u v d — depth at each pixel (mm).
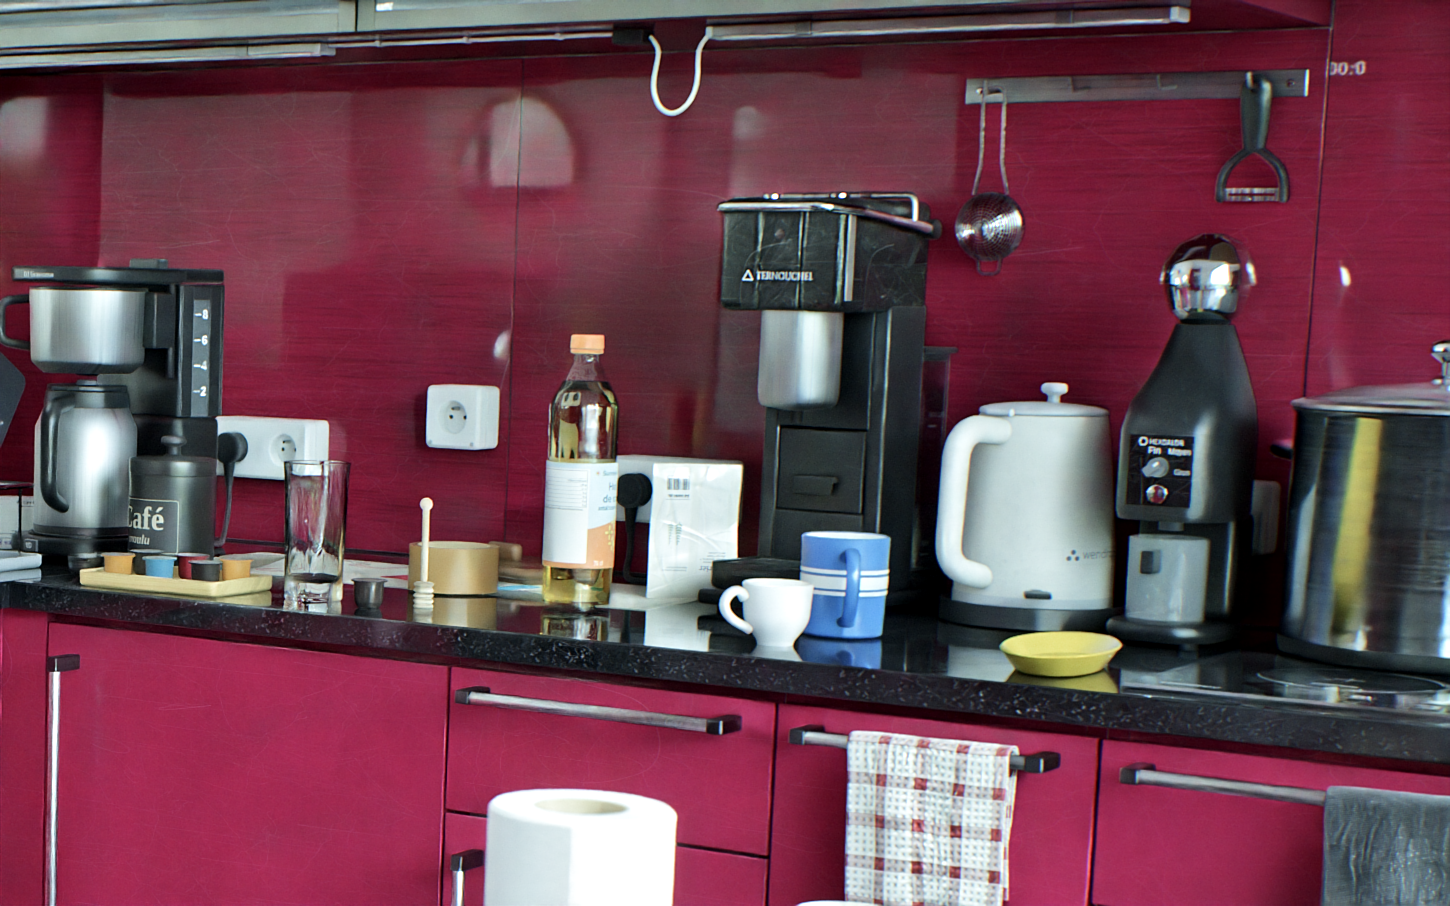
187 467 3156
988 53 3000
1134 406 2714
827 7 2732
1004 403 2873
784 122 3145
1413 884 2237
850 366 2938
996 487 2842
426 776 2840
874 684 2523
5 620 3154
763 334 2914
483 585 3052
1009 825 2455
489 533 3423
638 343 3279
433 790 2836
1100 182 2943
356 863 2901
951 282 3049
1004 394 3025
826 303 2840
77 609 3064
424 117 3422
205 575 3010
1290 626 2621
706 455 3241
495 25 2952
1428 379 2770
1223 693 2381
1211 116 2869
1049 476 2815
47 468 3296
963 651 2656
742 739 2627
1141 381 2937
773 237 2876
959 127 3027
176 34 3196
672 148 3230
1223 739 2345
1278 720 2316
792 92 3136
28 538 3371
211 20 3166
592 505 2887
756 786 2623
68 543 3331
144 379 3415
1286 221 2835
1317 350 2829
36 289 3336
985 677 2478
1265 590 2882
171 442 3184
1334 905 2280
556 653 2714
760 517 3028
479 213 3389
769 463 3014
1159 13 2621
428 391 3404
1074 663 2471
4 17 3347
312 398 3559
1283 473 2861
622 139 3266
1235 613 2745
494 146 3368
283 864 2956
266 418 3577
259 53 3225
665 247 3247
